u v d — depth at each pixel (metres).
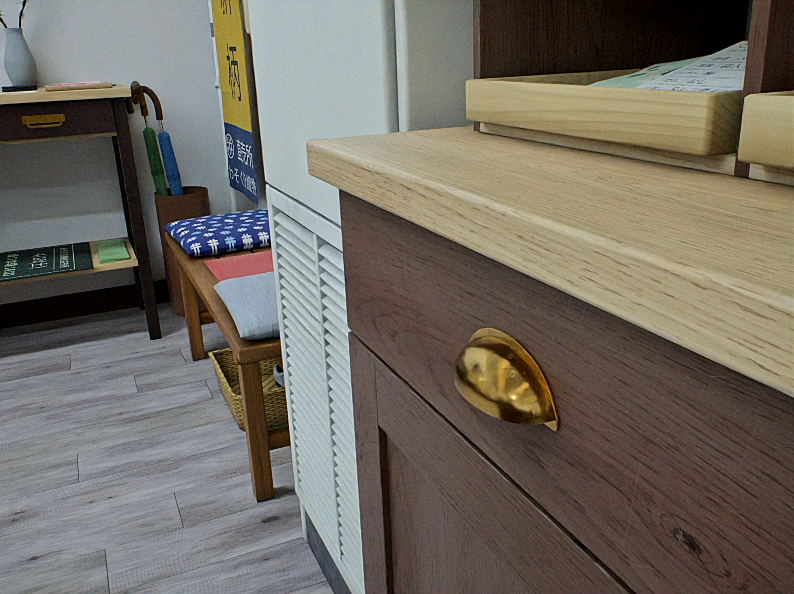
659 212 0.342
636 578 0.360
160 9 2.744
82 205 2.830
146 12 2.728
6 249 2.766
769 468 0.274
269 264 1.975
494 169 0.474
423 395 0.571
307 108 0.979
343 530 1.199
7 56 2.496
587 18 0.682
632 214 0.340
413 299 0.558
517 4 0.649
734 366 0.249
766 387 0.269
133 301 3.001
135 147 2.847
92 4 2.650
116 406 2.165
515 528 0.468
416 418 0.593
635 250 0.287
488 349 0.434
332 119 0.894
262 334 1.470
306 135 1.004
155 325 2.644
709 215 0.333
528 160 0.503
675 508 0.325
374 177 0.522
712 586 0.312
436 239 0.503
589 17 0.682
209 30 2.834
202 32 2.826
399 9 0.701
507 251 0.372
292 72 1.015
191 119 2.901
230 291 1.658
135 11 2.713
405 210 0.481
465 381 0.438
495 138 0.623
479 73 0.654
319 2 0.867
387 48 0.724
